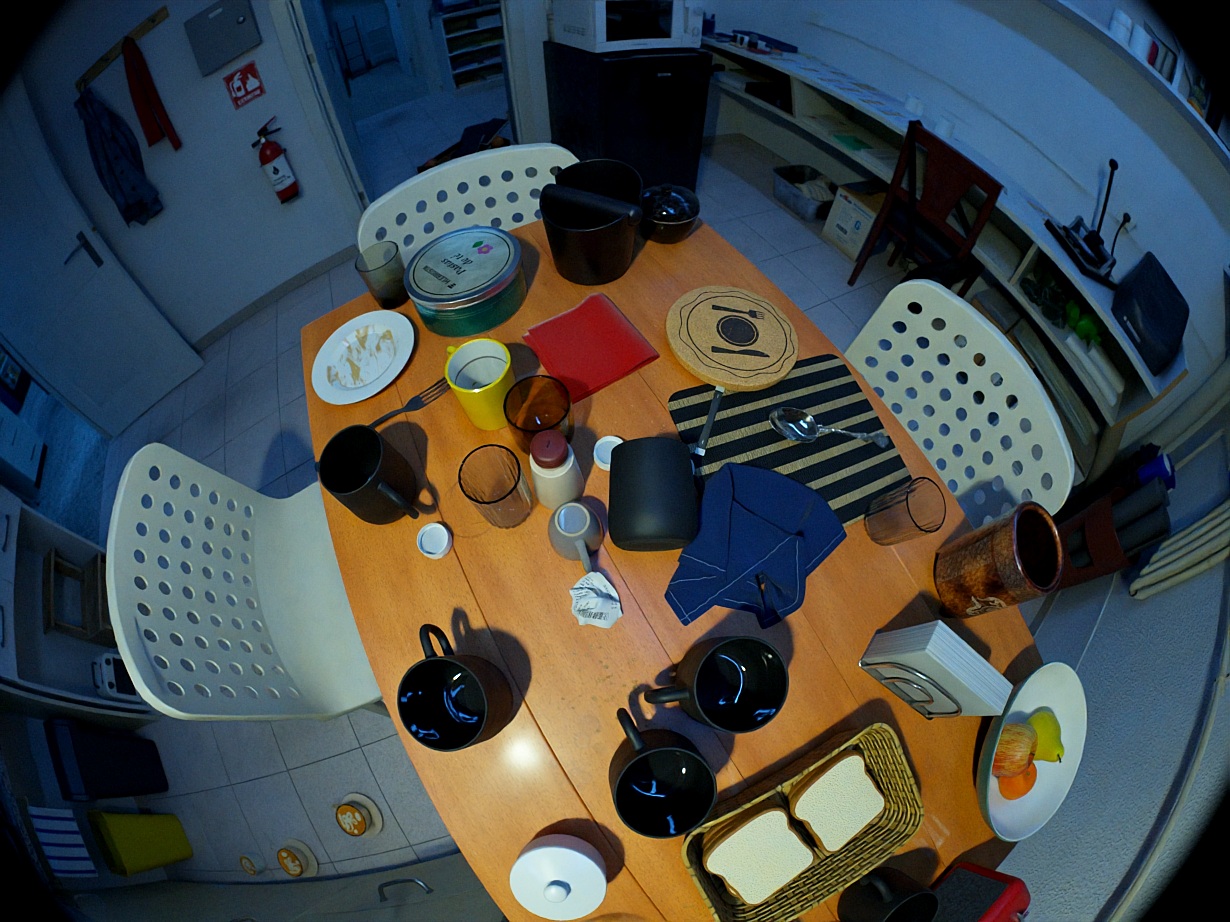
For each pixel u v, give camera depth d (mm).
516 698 423
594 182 647
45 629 558
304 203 1529
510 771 385
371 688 664
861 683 413
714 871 295
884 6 979
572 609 463
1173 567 383
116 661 833
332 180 1519
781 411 555
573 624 460
